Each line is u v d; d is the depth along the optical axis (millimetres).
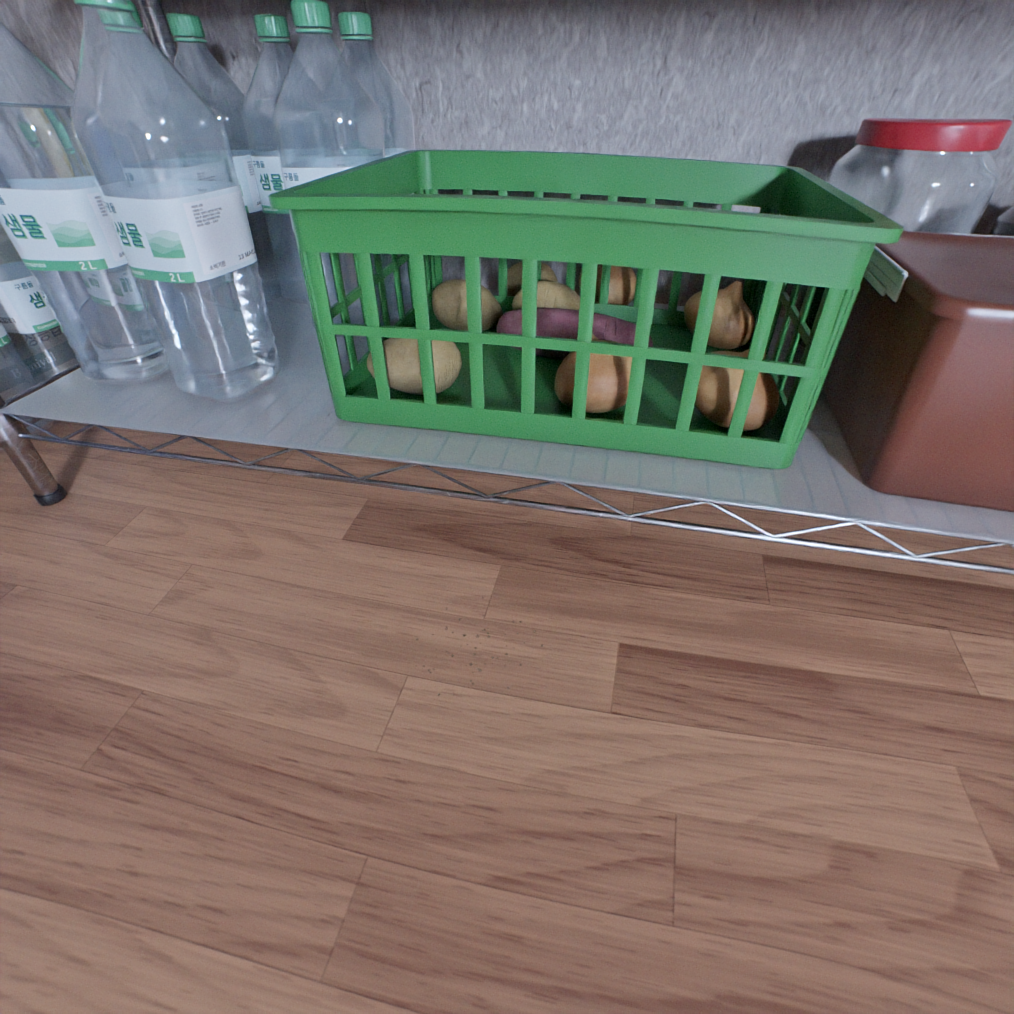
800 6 545
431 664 443
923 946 292
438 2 601
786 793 360
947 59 548
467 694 423
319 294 416
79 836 332
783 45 565
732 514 423
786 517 587
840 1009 272
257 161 631
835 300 348
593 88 625
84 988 277
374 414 481
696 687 427
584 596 501
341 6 622
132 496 608
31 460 563
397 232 375
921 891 312
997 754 378
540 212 342
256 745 384
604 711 412
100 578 508
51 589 495
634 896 313
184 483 627
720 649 455
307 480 632
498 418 460
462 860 329
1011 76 548
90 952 288
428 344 428
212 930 295
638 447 452
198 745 382
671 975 282
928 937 295
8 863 320
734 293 574
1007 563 532
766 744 388
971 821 343
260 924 298
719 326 571
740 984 279
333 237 385
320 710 408
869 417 424
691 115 621
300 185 403
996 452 373
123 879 314
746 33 565
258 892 311
